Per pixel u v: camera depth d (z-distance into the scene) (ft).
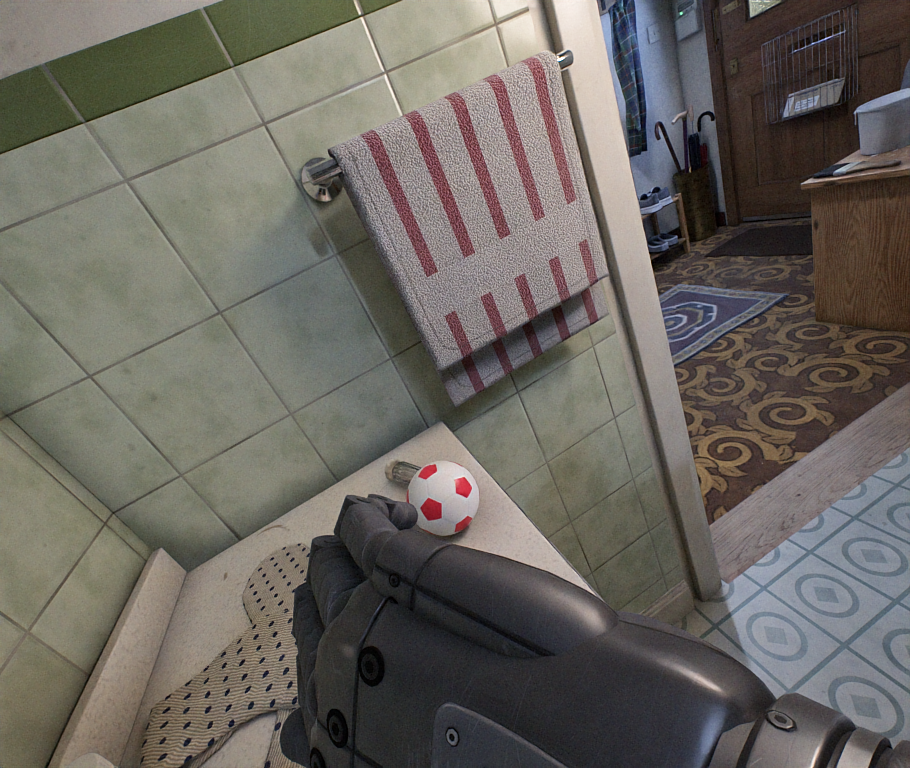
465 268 1.590
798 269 6.810
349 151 1.348
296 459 1.863
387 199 1.429
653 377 2.418
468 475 1.280
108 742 1.115
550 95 1.521
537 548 1.140
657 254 8.977
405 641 0.328
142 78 1.347
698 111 9.009
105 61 1.309
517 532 1.216
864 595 2.911
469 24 1.621
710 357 5.803
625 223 2.066
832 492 3.567
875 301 4.860
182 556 1.809
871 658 2.635
